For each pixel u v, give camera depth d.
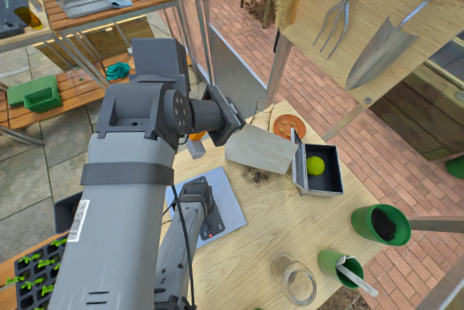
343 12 0.385
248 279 0.426
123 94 0.138
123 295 0.097
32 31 0.947
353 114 0.505
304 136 0.605
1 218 1.269
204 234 0.452
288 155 0.401
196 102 0.245
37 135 1.564
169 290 0.173
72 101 1.434
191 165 0.546
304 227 0.480
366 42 0.375
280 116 0.610
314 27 0.462
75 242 0.103
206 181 0.501
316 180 0.518
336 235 0.474
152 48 0.188
